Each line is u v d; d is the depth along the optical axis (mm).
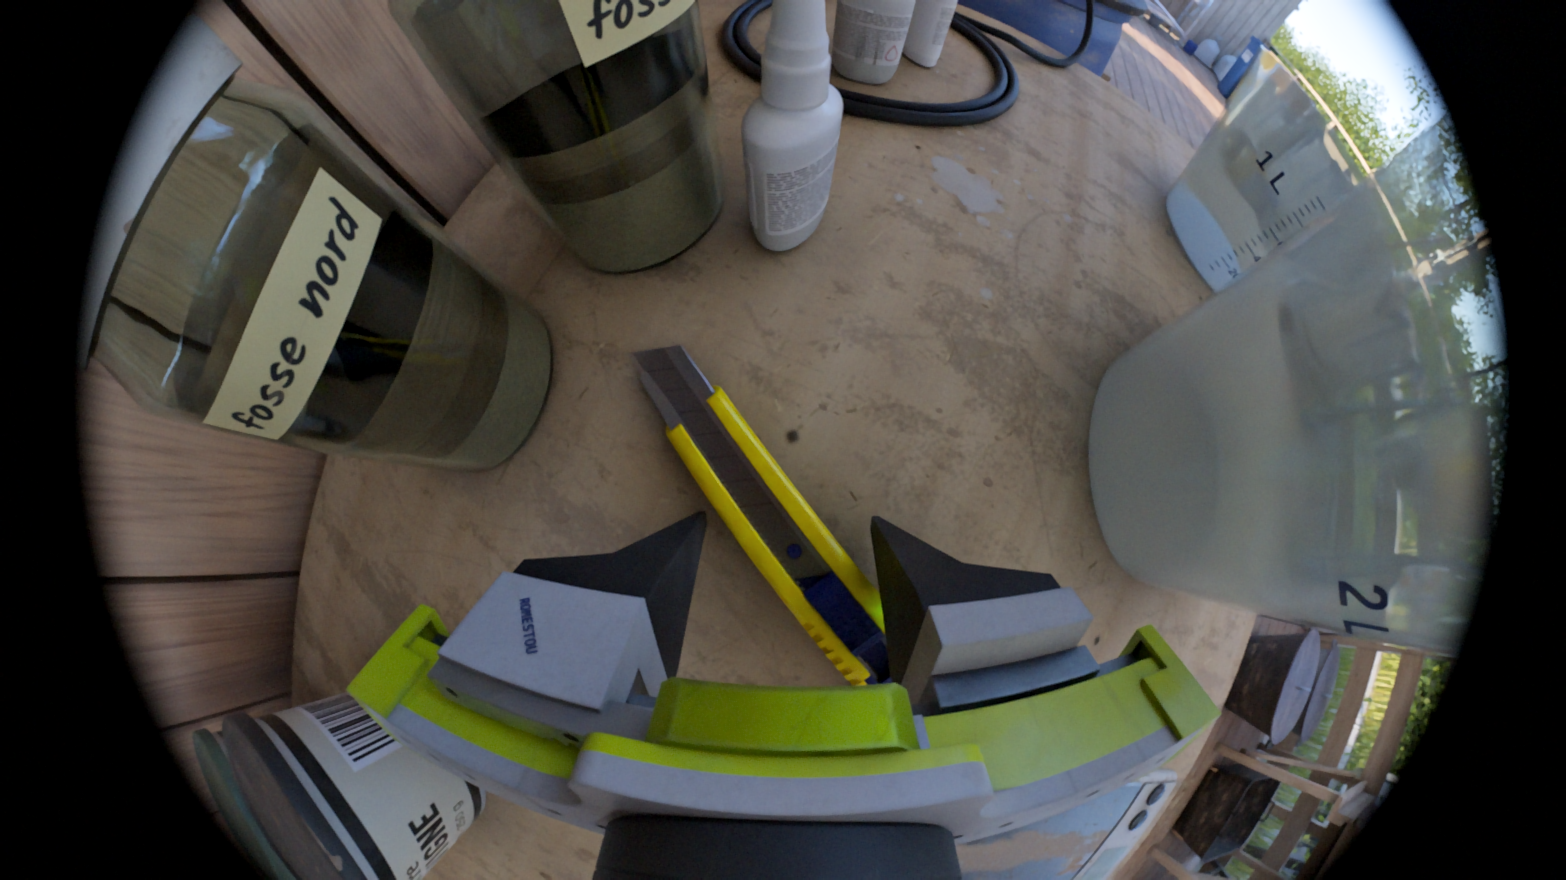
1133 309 168
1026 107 204
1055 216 179
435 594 126
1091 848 77
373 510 132
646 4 61
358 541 127
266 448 98
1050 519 143
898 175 179
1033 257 172
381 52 79
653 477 143
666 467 144
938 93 200
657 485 143
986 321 162
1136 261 177
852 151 182
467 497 138
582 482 142
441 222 193
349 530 128
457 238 168
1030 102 206
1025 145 193
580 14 53
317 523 126
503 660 51
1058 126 202
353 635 113
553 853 93
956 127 192
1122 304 169
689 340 156
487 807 97
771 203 129
